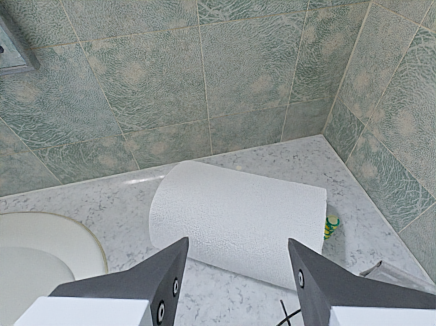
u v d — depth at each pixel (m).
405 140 0.450
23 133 0.508
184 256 0.128
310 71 0.548
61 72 0.435
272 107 0.603
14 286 0.581
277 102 0.594
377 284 0.086
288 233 0.400
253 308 0.438
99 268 0.488
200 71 0.491
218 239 0.423
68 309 0.075
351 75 0.553
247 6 0.421
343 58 0.542
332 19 0.470
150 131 0.576
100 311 0.074
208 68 0.490
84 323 0.070
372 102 0.509
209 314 0.435
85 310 0.074
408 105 0.430
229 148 0.679
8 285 0.580
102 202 0.602
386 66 0.458
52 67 0.426
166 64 0.465
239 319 0.428
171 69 0.475
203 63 0.480
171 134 0.596
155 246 0.500
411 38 0.400
